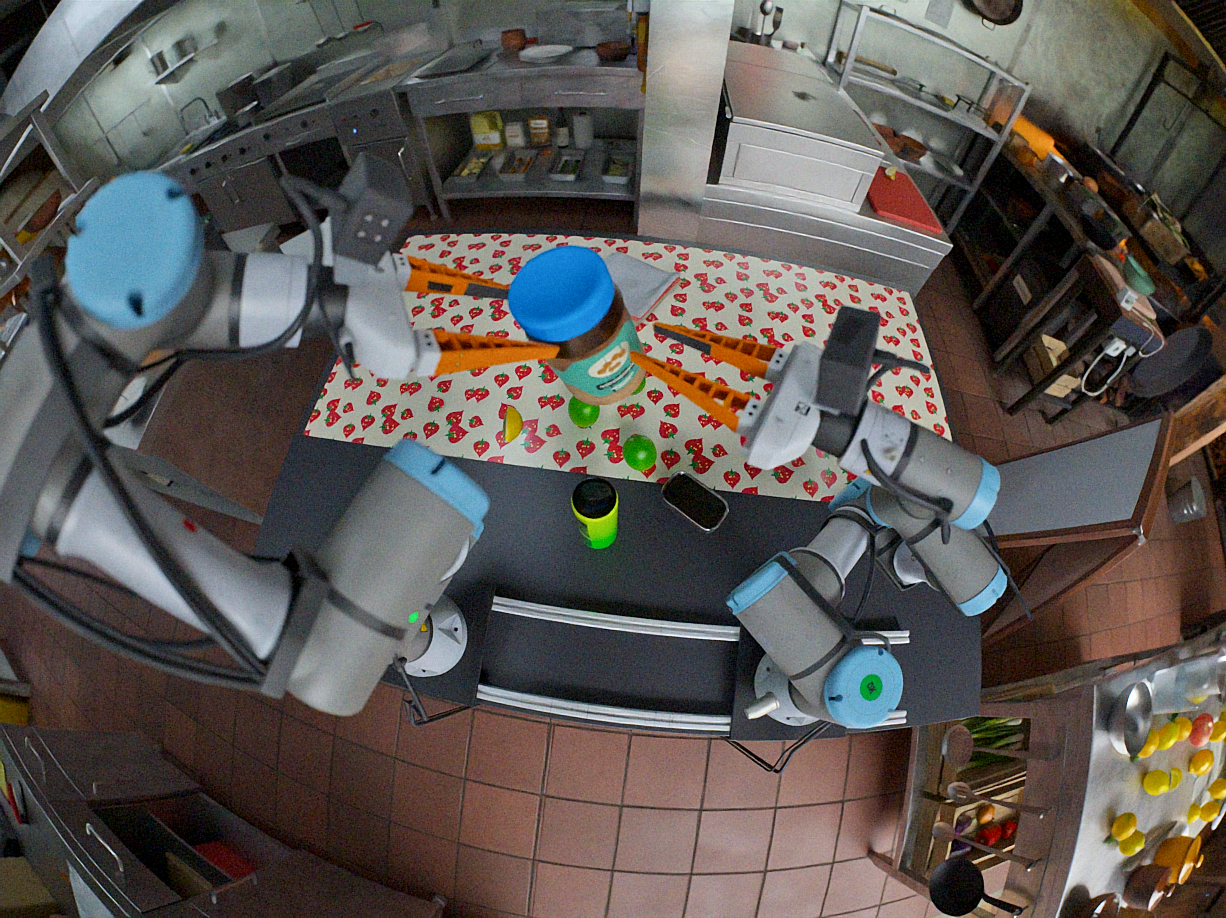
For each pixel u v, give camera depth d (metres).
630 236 0.973
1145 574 1.326
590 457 0.721
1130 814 0.256
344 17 1.417
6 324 0.897
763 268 0.934
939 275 2.184
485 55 1.482
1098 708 0.418
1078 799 0.355
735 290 0.897
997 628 0.925
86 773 0.410
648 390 0.779
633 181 2.077
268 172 1.731
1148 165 1.113
